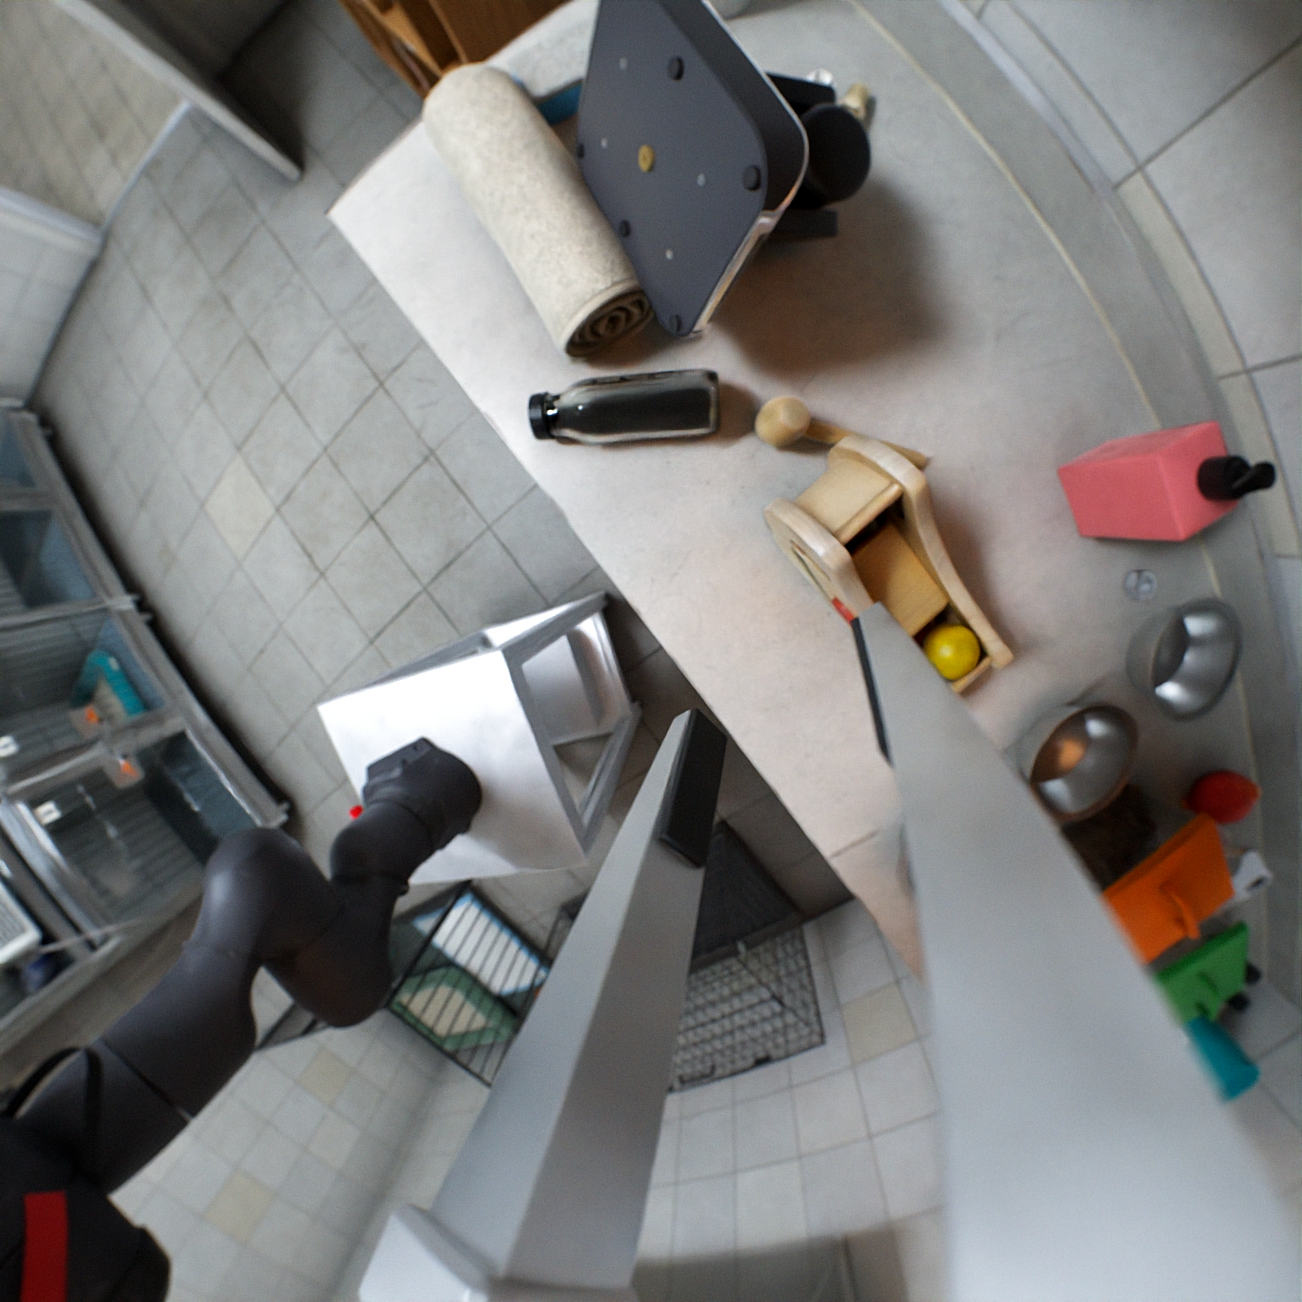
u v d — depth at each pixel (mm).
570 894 1686
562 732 1223
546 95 294
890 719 53
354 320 1196
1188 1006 398
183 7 672
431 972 1868
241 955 315
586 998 51
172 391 1293
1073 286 329
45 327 1184
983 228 326
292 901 376
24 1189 105
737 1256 740
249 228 1114
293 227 1112
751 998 1467
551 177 285
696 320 279
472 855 765
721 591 447
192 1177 936
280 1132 1264
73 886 874
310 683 1553
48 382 1310
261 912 347
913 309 358
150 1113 202
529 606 1399
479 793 719
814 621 446
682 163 212
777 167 175
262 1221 995
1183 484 260
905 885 458
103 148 1000
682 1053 1412
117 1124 181
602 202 295
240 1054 281
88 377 1294
